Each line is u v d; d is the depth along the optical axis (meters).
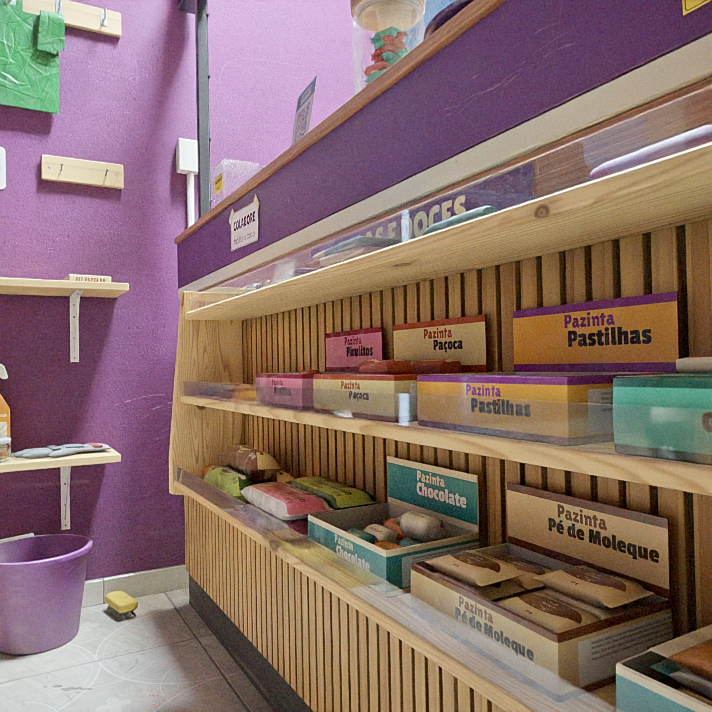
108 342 1.863
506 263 0.639
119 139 1.892
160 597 1.877
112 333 1.869
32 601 1.502
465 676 0.465
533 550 0.593
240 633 1.418
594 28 0.536
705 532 0.459
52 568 1.519
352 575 0.661
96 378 1.845
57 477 1.788
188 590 1.932
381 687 0.864
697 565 0.465
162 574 1.917
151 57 1.944
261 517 0.869
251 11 2.108
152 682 1.371
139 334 1.907
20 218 1.758
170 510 1.940
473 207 0.676
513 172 0.622
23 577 1.490
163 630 1.642
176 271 1.966
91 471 1.832
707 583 0.459
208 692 1.323
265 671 1.282
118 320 1.878
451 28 0.694
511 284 0.633
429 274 0.705
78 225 1.830
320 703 1.035
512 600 0.484
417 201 0.772
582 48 0.547
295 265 1.099
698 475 0.322
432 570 0.578
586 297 0.553
